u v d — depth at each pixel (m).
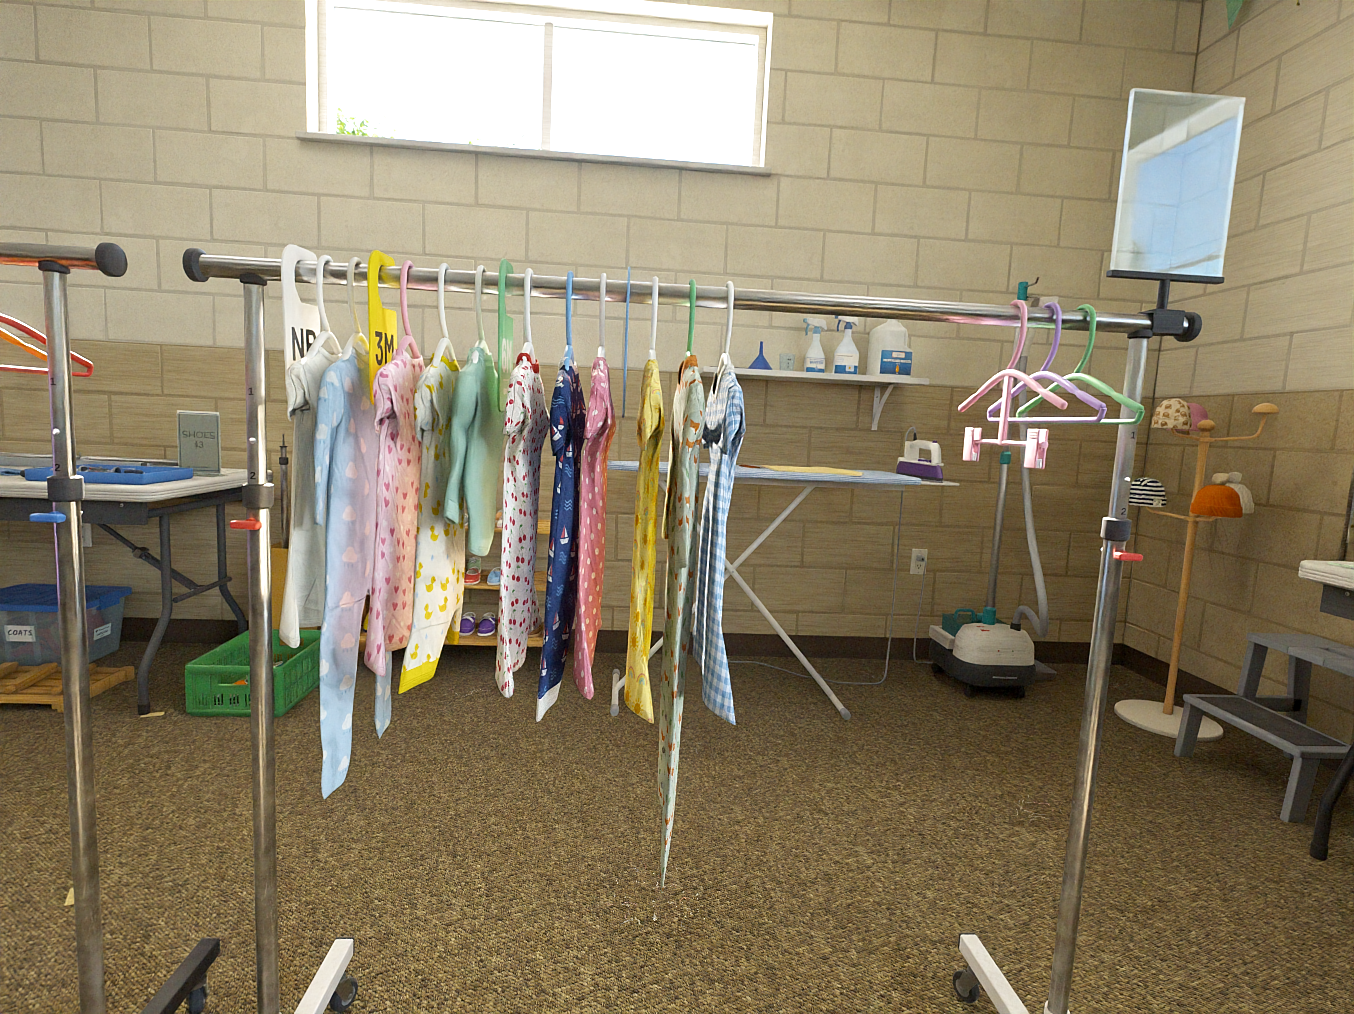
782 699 2.594
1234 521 2.635
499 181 2.769
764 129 2.845
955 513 3.063
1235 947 1.413
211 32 2.634
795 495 3.003
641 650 0.774
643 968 1.284
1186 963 1.362
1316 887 1.622
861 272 2.911
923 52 2.824
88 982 0.888
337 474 0.776
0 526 2.791
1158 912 1.508
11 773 1.837
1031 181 2.915
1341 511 2.245
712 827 1.746
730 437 0.769
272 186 2.712
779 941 1.368
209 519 2.845
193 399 2.785
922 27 2.814
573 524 0.814
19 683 2.249
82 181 2.663
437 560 0.802
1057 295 2.982
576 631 0.796
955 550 3.083
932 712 2.541
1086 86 2.886
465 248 2.789
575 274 2.833
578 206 2.802
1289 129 2.476
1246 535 2.582
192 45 2.635
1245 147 2.652
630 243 2.831
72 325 2.721
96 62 2.620
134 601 2.861
